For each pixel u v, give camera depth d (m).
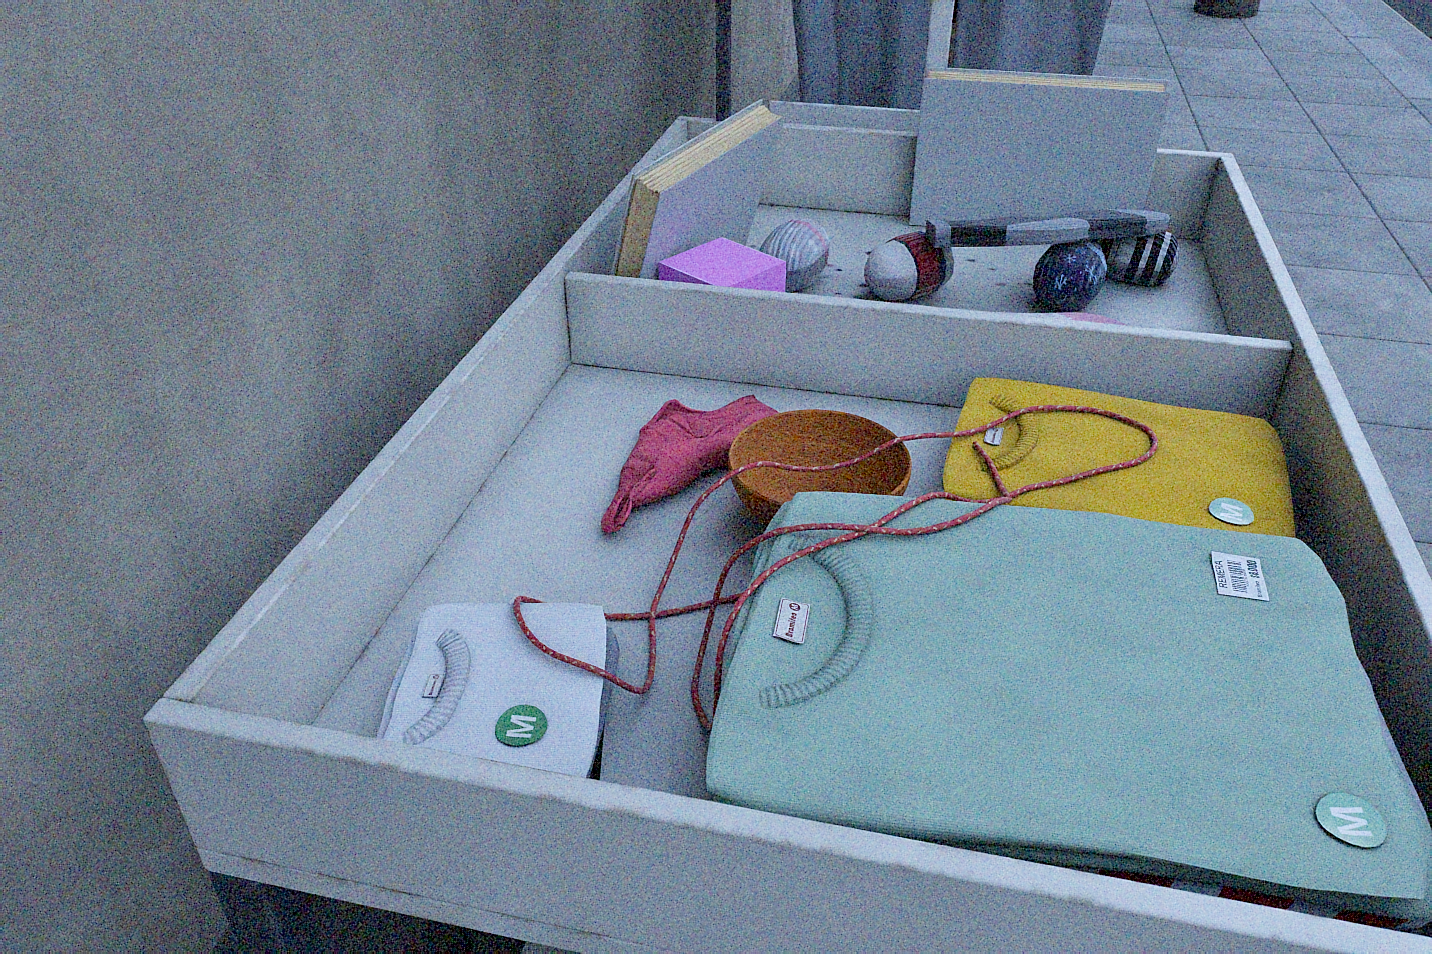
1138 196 1.122
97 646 0.636
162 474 0.671
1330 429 0.696
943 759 0.476
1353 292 2.731
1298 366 0.776
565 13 1.210
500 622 0.611
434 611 0.621
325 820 0.496
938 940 0.442
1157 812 0.453
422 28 0.910
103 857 0.663
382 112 0.866
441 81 0.954
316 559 0.585
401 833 0.488
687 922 0.475
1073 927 0.419
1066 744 0.480
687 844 0.445
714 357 0.903
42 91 0.550
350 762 0.468
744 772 0.468
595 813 0.448
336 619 0.613
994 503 0.620
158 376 0.657
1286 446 0.780
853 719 0.491
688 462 0.768
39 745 0.603
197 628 0.723
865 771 0.468
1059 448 0.735
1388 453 2.130
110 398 0.622
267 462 0.775
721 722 0.491
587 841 0.460
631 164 1.512
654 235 0.892
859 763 0.472
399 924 1.087
